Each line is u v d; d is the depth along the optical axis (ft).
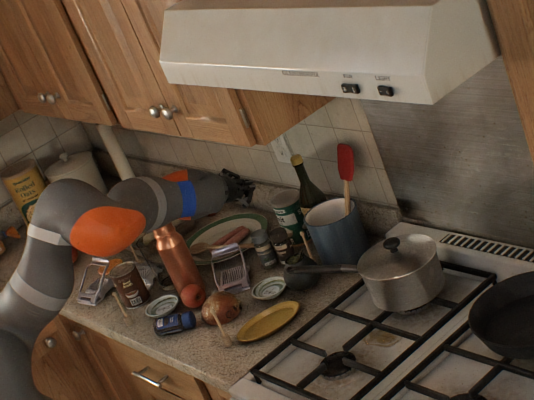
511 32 5.372
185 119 8.477
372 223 9.192
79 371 11.081
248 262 9.671
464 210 8.189
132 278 9.559
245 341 8.419
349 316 8.103
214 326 8.886
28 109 10.886
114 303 9.904
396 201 8.821
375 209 9.038
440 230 8.478
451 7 5.359
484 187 7.861
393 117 8.208
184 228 10.620
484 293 7.433
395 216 8.874
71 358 11.011
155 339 9.046
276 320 8.580
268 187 10.195
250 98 7.781
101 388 11.257
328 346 8.091
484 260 7.939
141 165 12.083
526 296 7.476
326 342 8.149
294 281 8.729
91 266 10.807
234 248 9.430
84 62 9.323
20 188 11.780
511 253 7.789
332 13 5.864
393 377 7.466
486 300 7.423
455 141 7.818
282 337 8.364
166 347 8.864
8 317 7.951
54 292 7.791
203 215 8.843
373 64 5.593
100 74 9.178
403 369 7.506
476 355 7.123
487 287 8.027
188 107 8.369
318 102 8.176
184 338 8.888
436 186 8.284
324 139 9.108
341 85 5.815
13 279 7.854
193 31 6.936
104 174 13.030
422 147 8.146
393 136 8.341
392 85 5.529
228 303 8.837
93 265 10.811
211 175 8.767
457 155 7.889
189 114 8.435
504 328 7.246
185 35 7.009
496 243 7.981
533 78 5.434
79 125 12.796
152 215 8.176
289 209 9.437
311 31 5.999
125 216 7.764
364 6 5.668
